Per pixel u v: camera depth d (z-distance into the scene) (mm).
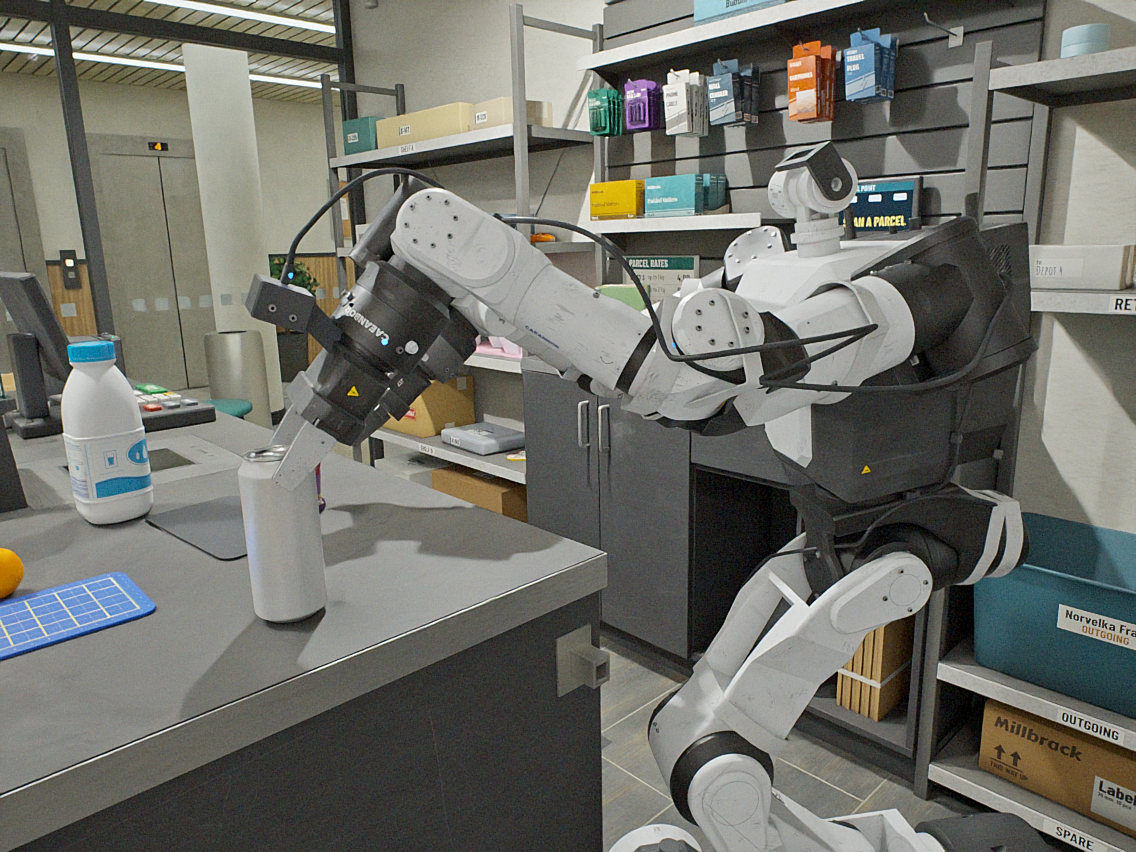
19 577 797
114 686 631
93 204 3087
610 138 2624
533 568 840
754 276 1032
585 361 689
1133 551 1714
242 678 638
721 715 1041
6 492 1066
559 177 2860
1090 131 1678
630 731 2076
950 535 1026
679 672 2349
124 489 1003
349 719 696
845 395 727
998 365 730
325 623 728
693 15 2328
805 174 917
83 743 558
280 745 654
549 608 830
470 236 672
